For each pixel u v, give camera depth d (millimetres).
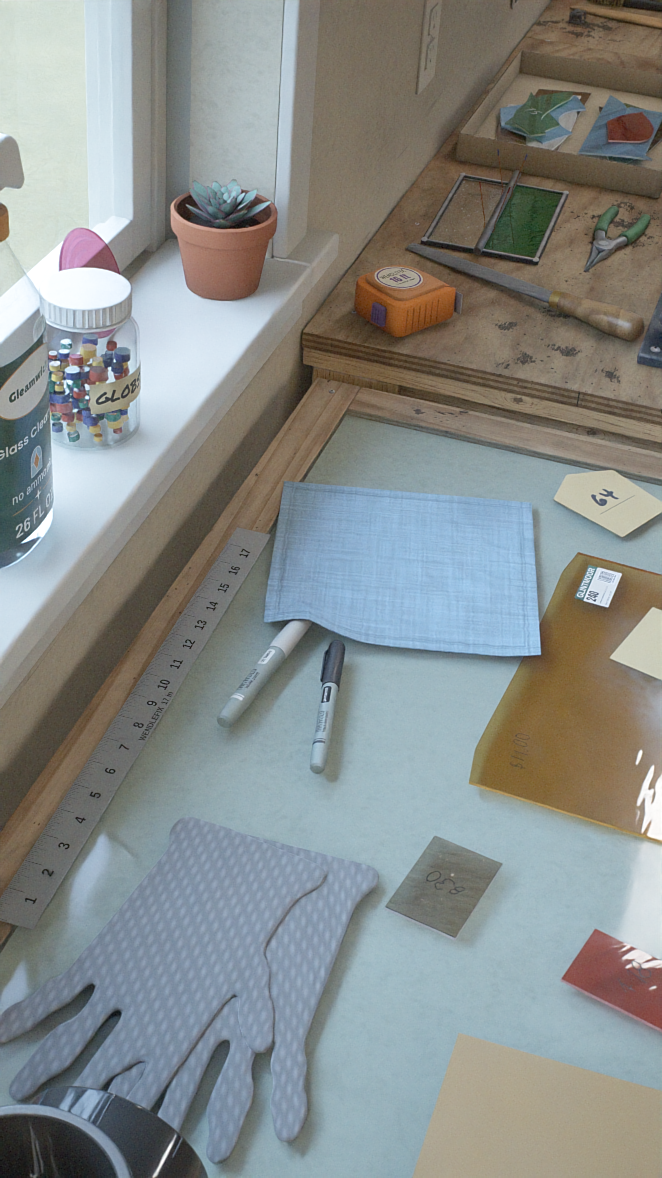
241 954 1004
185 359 1315
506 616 1301
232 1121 912
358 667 1253
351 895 1052
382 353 1603
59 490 1156
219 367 1308
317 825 1116
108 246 1384
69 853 1067
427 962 1026
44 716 1209
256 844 1079
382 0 1620
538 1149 906
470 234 1822
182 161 1447
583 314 1653
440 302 1618
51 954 1012
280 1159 907
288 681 1234
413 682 1243
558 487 1471
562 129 2060
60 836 1079
